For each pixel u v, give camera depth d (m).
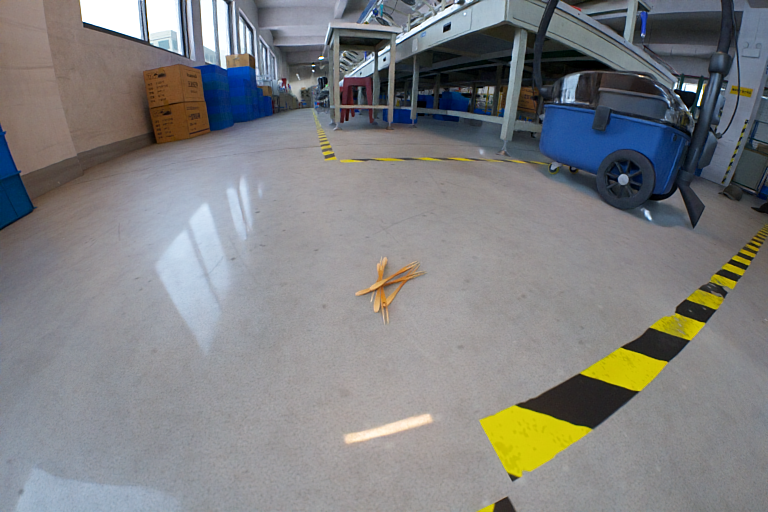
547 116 0.760
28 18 0.392
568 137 0.682
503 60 1.799
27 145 0.561
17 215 0.422
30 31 0.426
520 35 0.818
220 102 2.384
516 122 1.030
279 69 11.579
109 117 1.278
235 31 4.160
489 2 0.800
